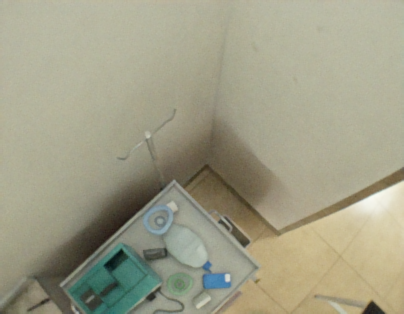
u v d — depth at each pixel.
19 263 1.060
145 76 0.865
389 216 2.373
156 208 1.186
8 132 0.581
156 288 1.182
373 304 1.366
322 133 1.023
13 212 0.801
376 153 0.863
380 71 0.651
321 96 0.897
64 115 0.706
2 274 0.993
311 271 2.213
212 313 1.231
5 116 0.542
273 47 0.904
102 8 0.544
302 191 1.456
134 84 0.853
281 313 2.102
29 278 1.205
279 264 2.226
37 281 1.259
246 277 1.296
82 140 0.853
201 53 1.011
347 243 2.290
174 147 1.528
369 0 0.534
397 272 2.212
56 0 0.443
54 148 0.768
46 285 1.339
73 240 1.373
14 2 0.377
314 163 1.199
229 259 1.319
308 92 0.932
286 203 1.718
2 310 1.186
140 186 1.569
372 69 0.667
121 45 0.681
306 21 0.725
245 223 2.319
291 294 2.152
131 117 0.983
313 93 0.917
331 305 1.944
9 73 0.477
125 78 0.797
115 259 1.185
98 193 1.218
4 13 0.376
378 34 0.581
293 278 2.193
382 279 2.193
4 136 0.578
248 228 2.307
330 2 0.621
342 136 0.947
